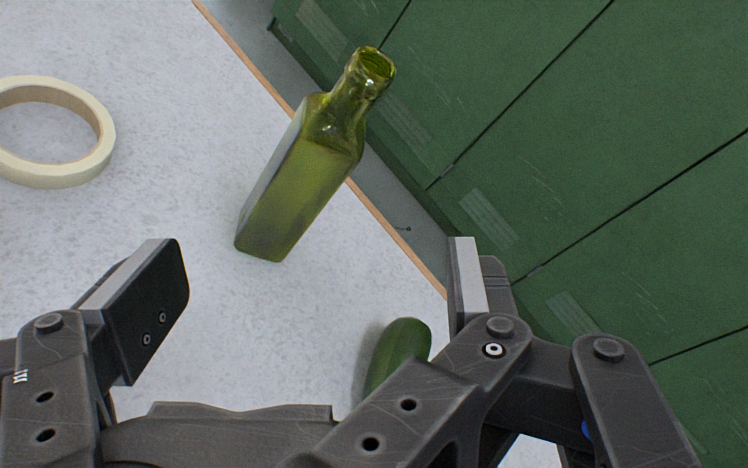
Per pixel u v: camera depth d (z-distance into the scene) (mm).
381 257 538
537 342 105
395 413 77
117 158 443
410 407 80
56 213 395
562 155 1387
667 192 1274
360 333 479
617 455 75
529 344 98
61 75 456
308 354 441
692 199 1248
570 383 95
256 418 86
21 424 78
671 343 1431
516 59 1351
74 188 411
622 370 90
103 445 81
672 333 1417
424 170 1669
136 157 453
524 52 1332
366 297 503
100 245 399
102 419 95
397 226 1674
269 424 84
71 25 488
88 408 80
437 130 1579
